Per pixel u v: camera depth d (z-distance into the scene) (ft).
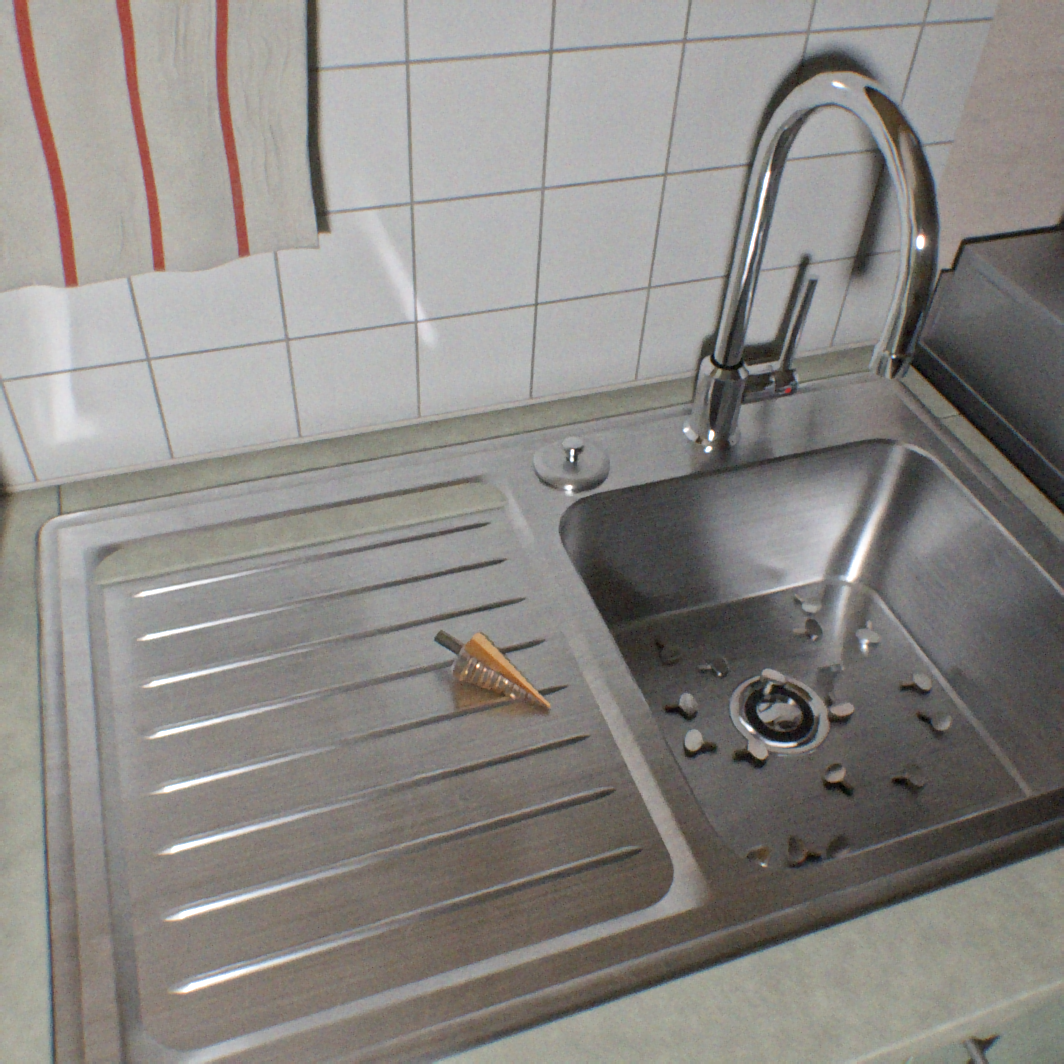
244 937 2.049
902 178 2.133
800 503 3.319
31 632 2.550
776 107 2.902
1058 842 2.263
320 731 2.401
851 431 3.274
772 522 3.331
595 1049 1.919
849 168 3.122
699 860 2.194
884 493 3.362
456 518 2.932
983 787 3.024
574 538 3.048
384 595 2.710
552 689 2.510
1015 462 3.358
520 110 2.660
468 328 3.047
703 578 3.387
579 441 3.036
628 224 2.994
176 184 2.284
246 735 2.384
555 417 3.266
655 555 3.242
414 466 3.052
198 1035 1.913
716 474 3.113
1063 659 2.840
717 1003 1.991
